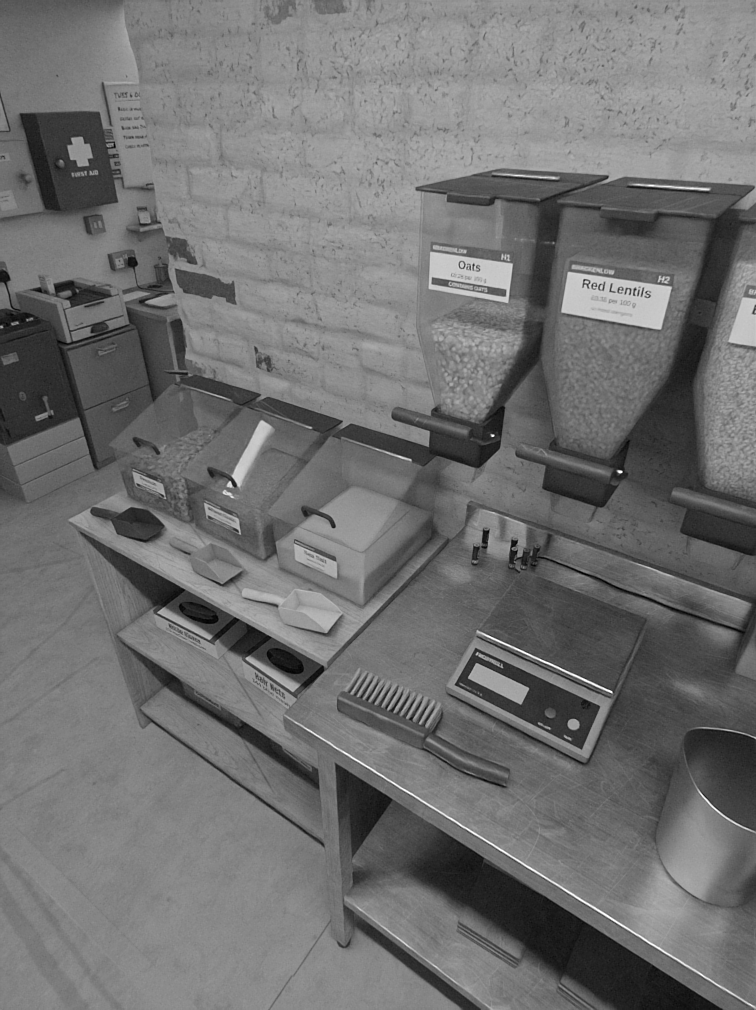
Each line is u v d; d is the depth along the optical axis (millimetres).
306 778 1755
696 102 859
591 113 939
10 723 2021
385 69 1077
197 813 1772
